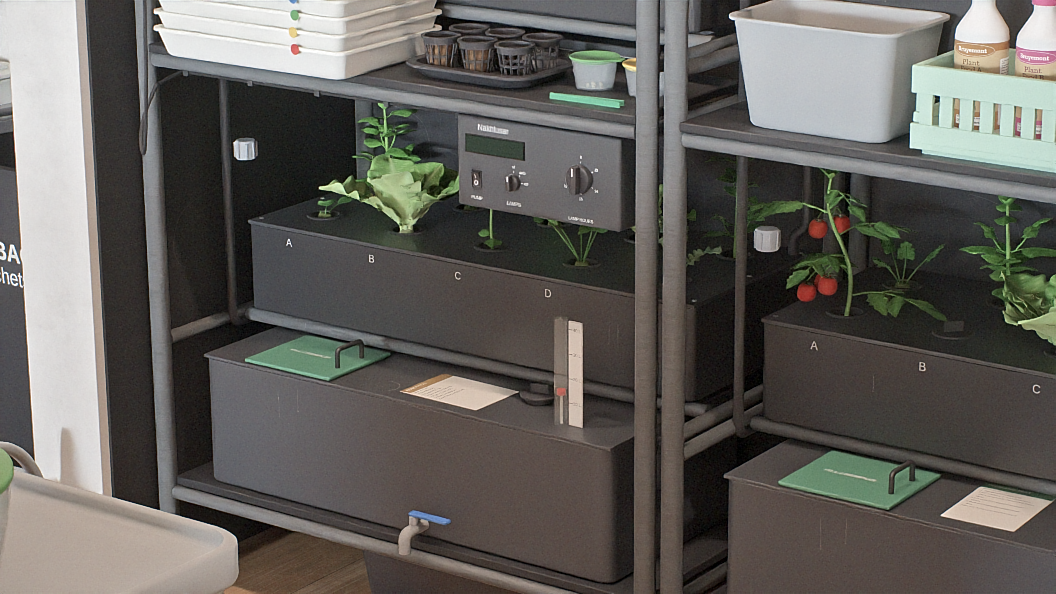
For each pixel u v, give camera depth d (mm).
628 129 3624
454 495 4004
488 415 3950
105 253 4159
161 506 4334
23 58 4120
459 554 4006
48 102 4111
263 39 3891
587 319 3981
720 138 3546
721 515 4108
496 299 4074
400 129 4565
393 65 3941
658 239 3662
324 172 4570
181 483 4322
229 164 4302
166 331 4247
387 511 4092
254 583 4370
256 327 4488
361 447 4092
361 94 3885
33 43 4099
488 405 3993
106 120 4113
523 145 3741
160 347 4251
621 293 3933
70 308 4192
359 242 4209
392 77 3859
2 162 4892
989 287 3940
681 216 3611
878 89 3407
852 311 3841
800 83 3470
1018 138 3296
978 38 3351
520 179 3759
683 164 3592
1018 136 3305
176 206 4276
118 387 4233
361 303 4237
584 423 3913
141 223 4215
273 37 3877
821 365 3758
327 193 4586
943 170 3355
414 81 3831
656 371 3709
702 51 3682
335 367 4147
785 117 3503
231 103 4345
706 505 4064
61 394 4253
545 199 3742
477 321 4106
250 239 4439
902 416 3700
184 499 4307
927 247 4019
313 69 3854
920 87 3358
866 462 3727
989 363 3600
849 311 3817
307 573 4409
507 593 4073
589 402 4004
